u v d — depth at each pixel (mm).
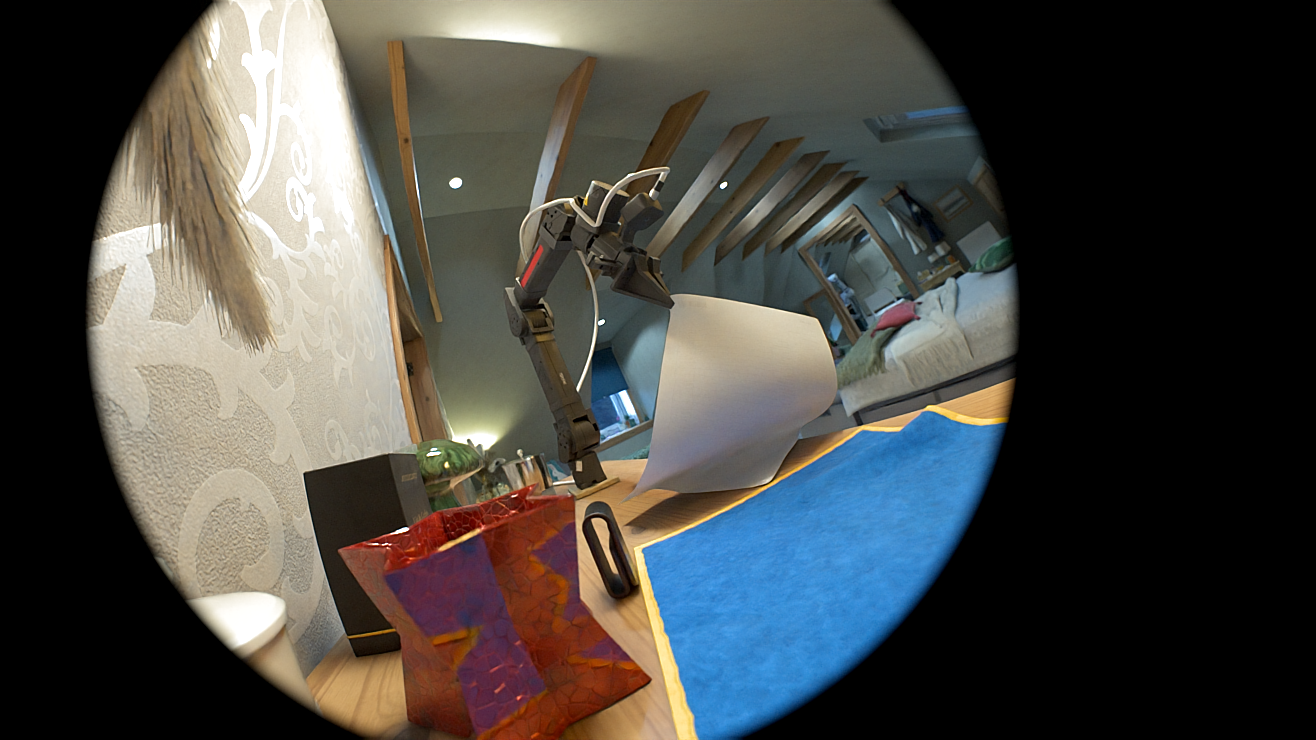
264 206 252
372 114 958
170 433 95
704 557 151
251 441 172
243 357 190
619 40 722
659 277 380
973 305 661
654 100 1198
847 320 3534
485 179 1763
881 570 61
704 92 1062
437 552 79
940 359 787
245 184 211
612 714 59
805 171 1993
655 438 255
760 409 243
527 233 1803
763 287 4112
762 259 3819
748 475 246
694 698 54
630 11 576
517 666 71
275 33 220
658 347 3542
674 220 2229
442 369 2322
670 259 2954
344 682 85
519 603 88
